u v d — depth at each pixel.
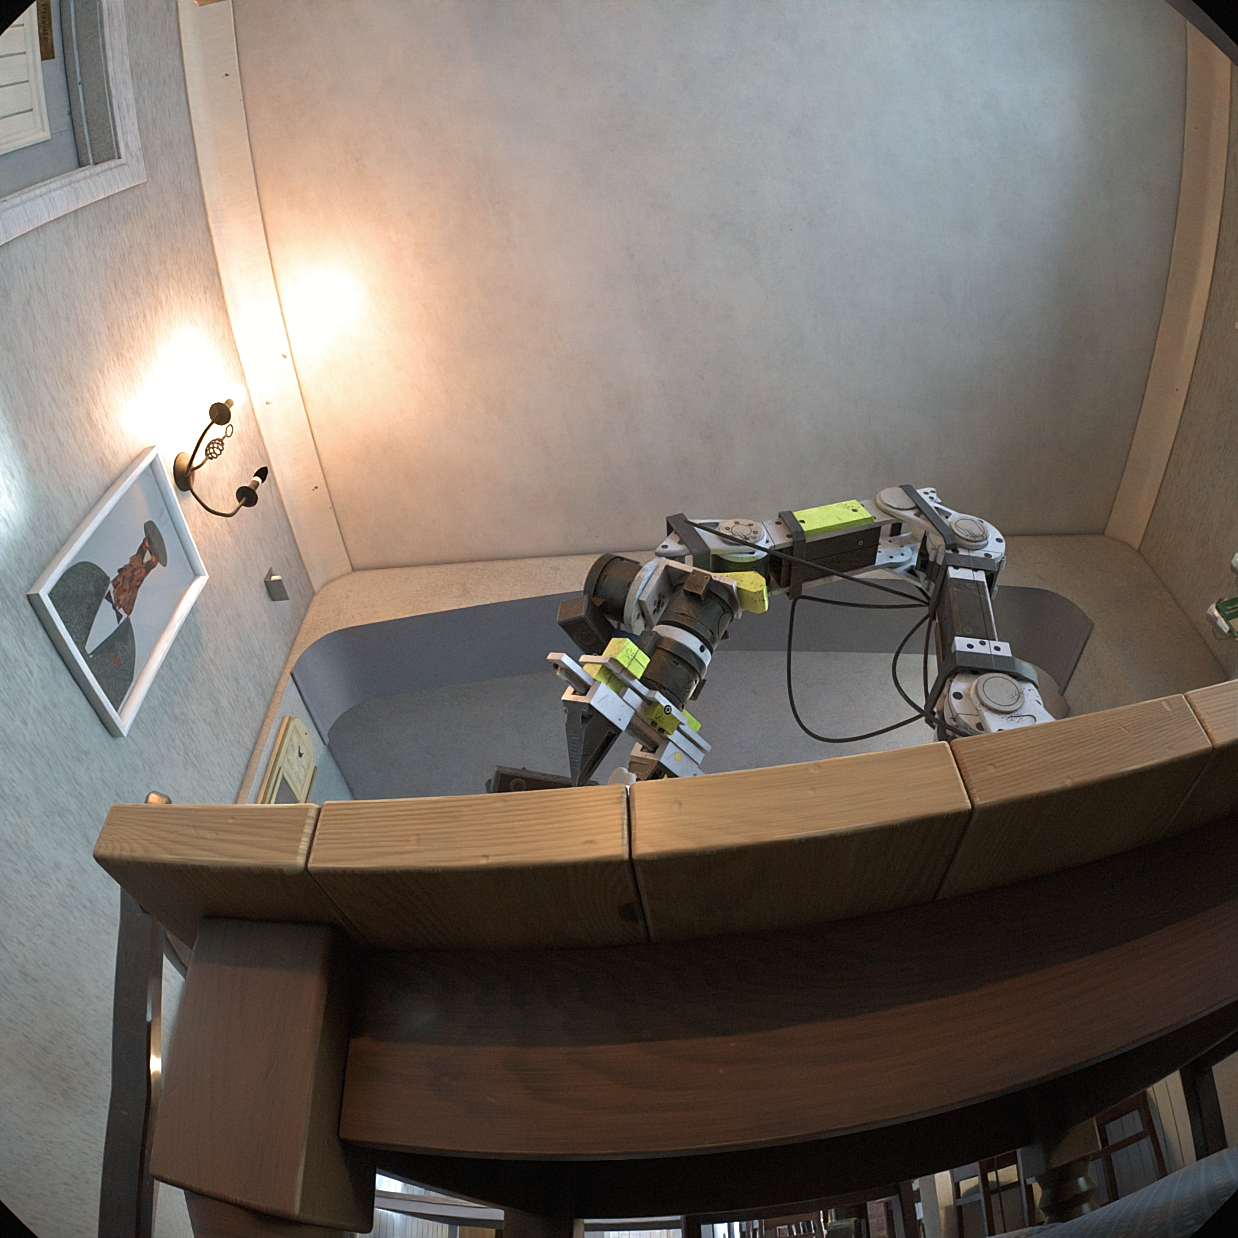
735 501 2.265
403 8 1.284
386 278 1.775
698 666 0.644
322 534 2.260
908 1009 0.294
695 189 1.648
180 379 1.484
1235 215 1.348
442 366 1.954
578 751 0.594
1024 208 1.613
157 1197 0.898
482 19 1.327
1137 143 1.410
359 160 1.551
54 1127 0.741
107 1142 0.356
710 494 2.248
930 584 0.724
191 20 1.153
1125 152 1.439
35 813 0.945
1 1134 0.610
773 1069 0.285
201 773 1.541
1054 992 0.280
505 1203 0.565
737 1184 0.722
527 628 2.312
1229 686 0.296
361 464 2.143
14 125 0.804
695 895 0.314
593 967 0.338
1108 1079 0.568
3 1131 0.618
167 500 1.419
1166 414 1.943
